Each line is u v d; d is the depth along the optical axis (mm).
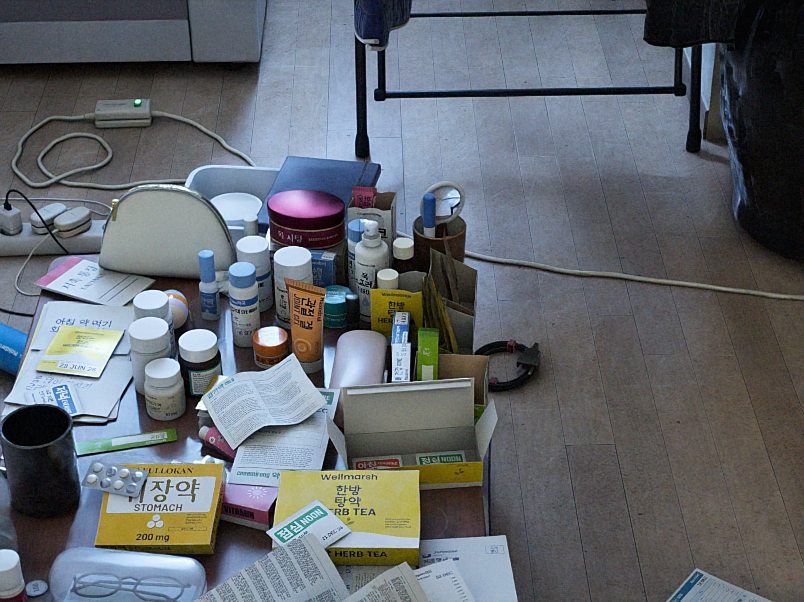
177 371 2011
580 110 3412
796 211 2852
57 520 1881
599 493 2411
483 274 2899
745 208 2974
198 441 1998
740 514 2370
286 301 2169
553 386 2627
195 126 3361
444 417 1951
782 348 2708
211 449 1986
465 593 1747
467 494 1914
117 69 3588
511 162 3232
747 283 2869
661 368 2665
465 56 3629
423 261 2253
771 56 2690
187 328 2197
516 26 3757
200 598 1588
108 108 3353
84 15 3469
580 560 2293
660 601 2225
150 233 2257
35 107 3442
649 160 3235
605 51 3645
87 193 3145
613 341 2728
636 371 2658
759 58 2705
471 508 1893
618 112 3404
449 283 2120
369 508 1812
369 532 1787
